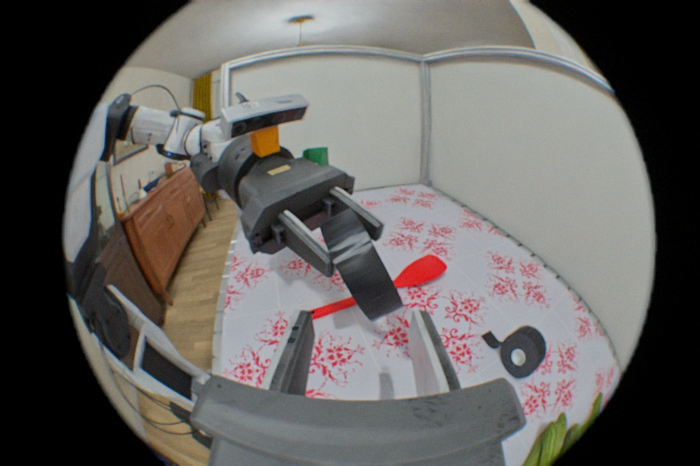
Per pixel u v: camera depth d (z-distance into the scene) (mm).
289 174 201
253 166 204
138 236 878
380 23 1537
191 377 287
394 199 787
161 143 289
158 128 251
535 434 97
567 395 122
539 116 324
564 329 253
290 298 401
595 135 158
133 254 884
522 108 367
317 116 676
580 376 134
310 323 105
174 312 1202
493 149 539
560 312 293
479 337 301
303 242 162
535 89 284
